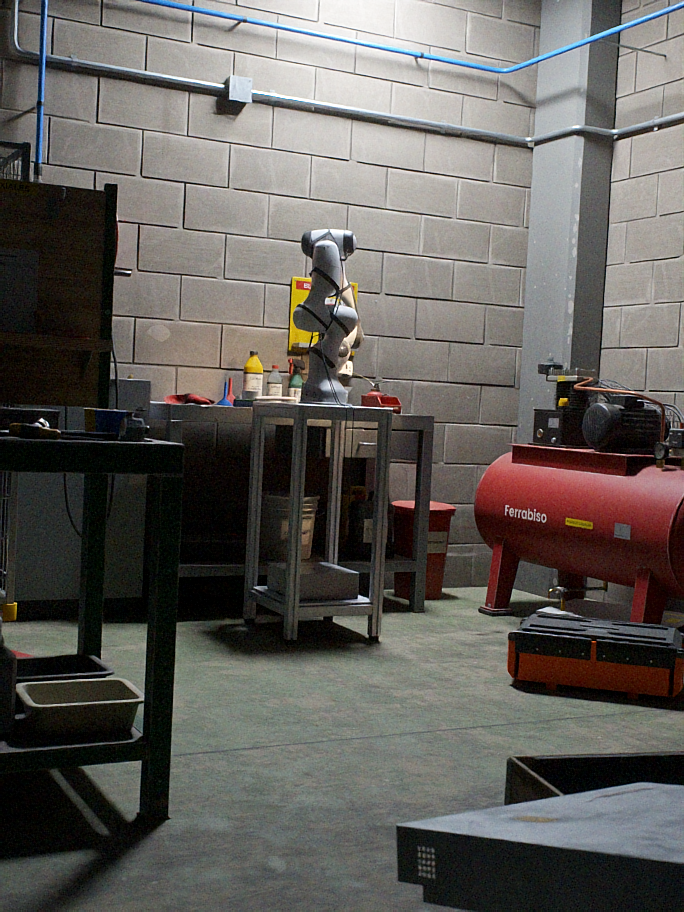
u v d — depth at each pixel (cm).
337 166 560.6
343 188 562.7
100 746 250.8
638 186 566.7
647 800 138.5
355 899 221.3
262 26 539.4
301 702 362.3
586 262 580.4
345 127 561.1
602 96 578.4
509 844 114.0
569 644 391.9
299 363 546.1
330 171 559.1
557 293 585.4
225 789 279.2
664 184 551.0
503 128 600.4
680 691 401.9
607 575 477.1
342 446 494.6
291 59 546.9
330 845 247.4
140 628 462.1
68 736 255.2
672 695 384.7
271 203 547.2
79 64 501.2
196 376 536.2
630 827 119.7
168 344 529.3
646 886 103.0
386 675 403.7
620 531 455.7
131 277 519.9
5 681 250.8
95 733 258.4
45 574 465.8
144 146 518.8
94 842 242.6
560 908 109.2
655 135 557.0
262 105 541.9
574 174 576.7
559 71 588.2
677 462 486.0
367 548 525.8
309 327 461.8
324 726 337.0
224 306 539.9
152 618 255.1
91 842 242.5
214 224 535.2
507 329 609.5
